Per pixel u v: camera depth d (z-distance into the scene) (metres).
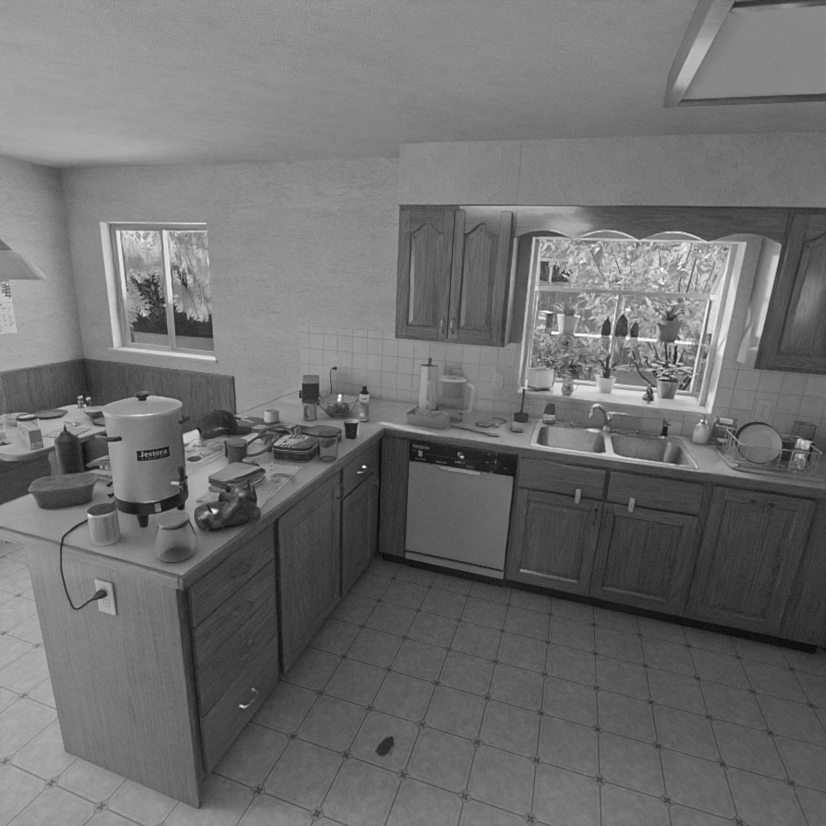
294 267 3.441
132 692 1.613
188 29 1.497
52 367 3.982
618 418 3.016
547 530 2.696
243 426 2.657
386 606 2.739
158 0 1.337
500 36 1.459
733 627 2.533
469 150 2.608
